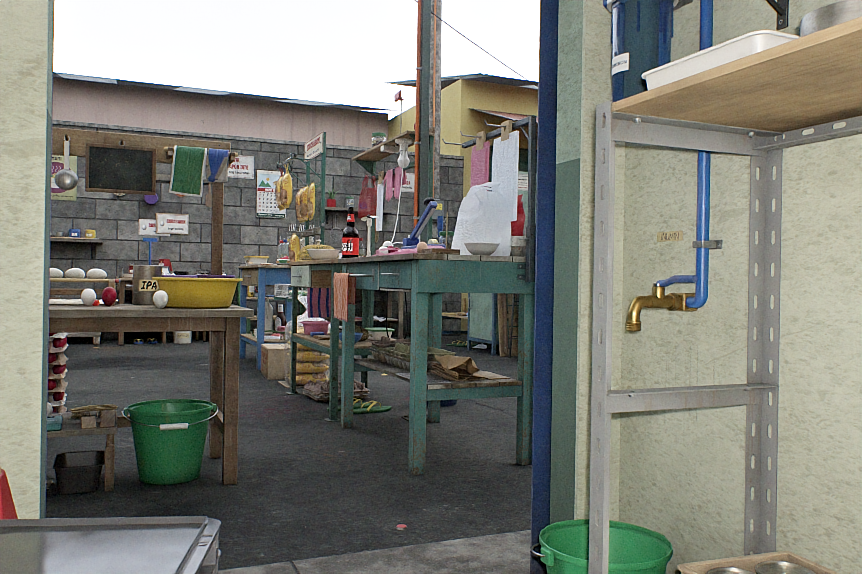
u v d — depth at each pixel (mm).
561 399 1536
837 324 1064
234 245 7859
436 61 8484
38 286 1106
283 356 4784
